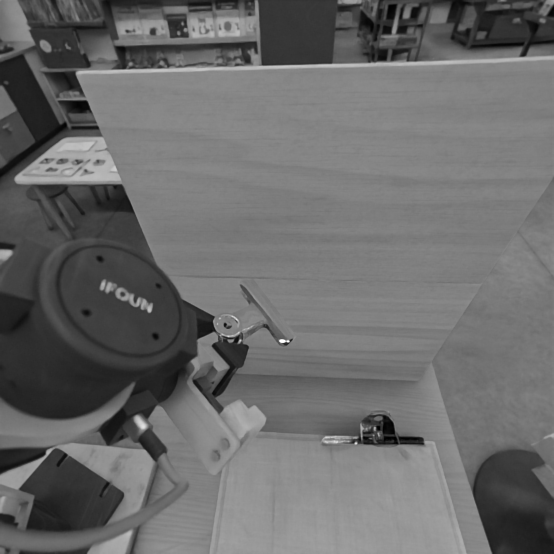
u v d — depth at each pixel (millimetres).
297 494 421
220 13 3087
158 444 161
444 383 1438
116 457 446
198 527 402
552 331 1603
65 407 113
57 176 1880
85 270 112
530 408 1350
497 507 1108
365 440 452
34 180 1857
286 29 1705
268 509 411
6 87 2970
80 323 98
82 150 2102
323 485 426
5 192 2777
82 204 2595
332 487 424
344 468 439
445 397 1394
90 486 415
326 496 418
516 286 1815
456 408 1360
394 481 426
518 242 2071
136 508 404
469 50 5529
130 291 122
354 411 493
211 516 409
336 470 438
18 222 2453
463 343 1575
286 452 456
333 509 408
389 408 494
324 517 403
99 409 131
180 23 3154
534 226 2177
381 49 5049
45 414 114
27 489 417
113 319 108
